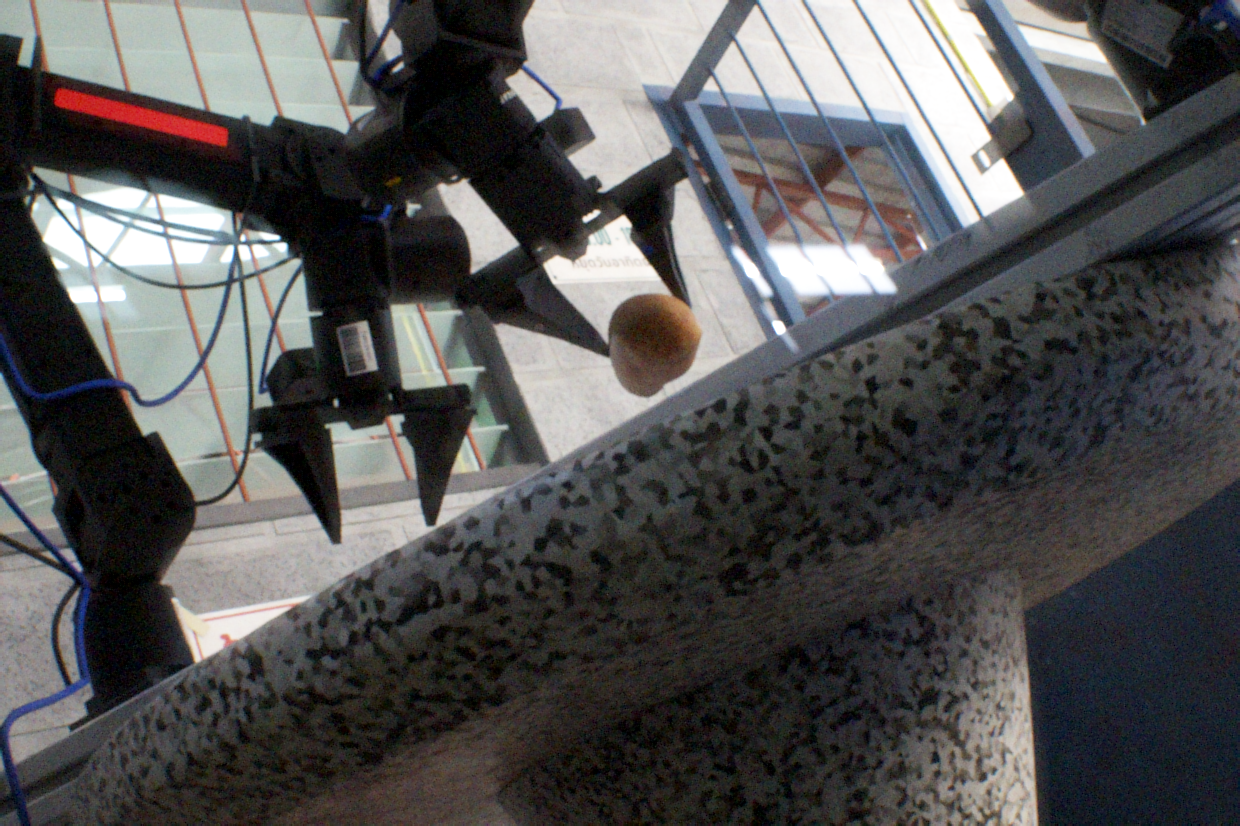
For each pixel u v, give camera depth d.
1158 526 0.926
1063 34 4.664
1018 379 0.466
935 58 3.636
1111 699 2.041
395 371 0.920
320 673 0.471
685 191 2.670
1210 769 1.880
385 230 0.914
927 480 0.472
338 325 0.903
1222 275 0.525
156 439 0.765
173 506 0.741
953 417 0.460
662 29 2.936
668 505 0.447
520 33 0.838
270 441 0.879
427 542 0.465
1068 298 0.484
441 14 0.790
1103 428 0.503
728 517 0.451
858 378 0.459
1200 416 0.547
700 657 0.565
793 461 0.449
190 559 1.688
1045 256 0.515
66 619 1.550
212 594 1.681
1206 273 0.521
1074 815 2.153
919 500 0.476
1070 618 2.094
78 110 0.852
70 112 0.846
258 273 0.994
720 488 0.448
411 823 0.725
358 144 0.835
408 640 0.459
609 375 2.287
